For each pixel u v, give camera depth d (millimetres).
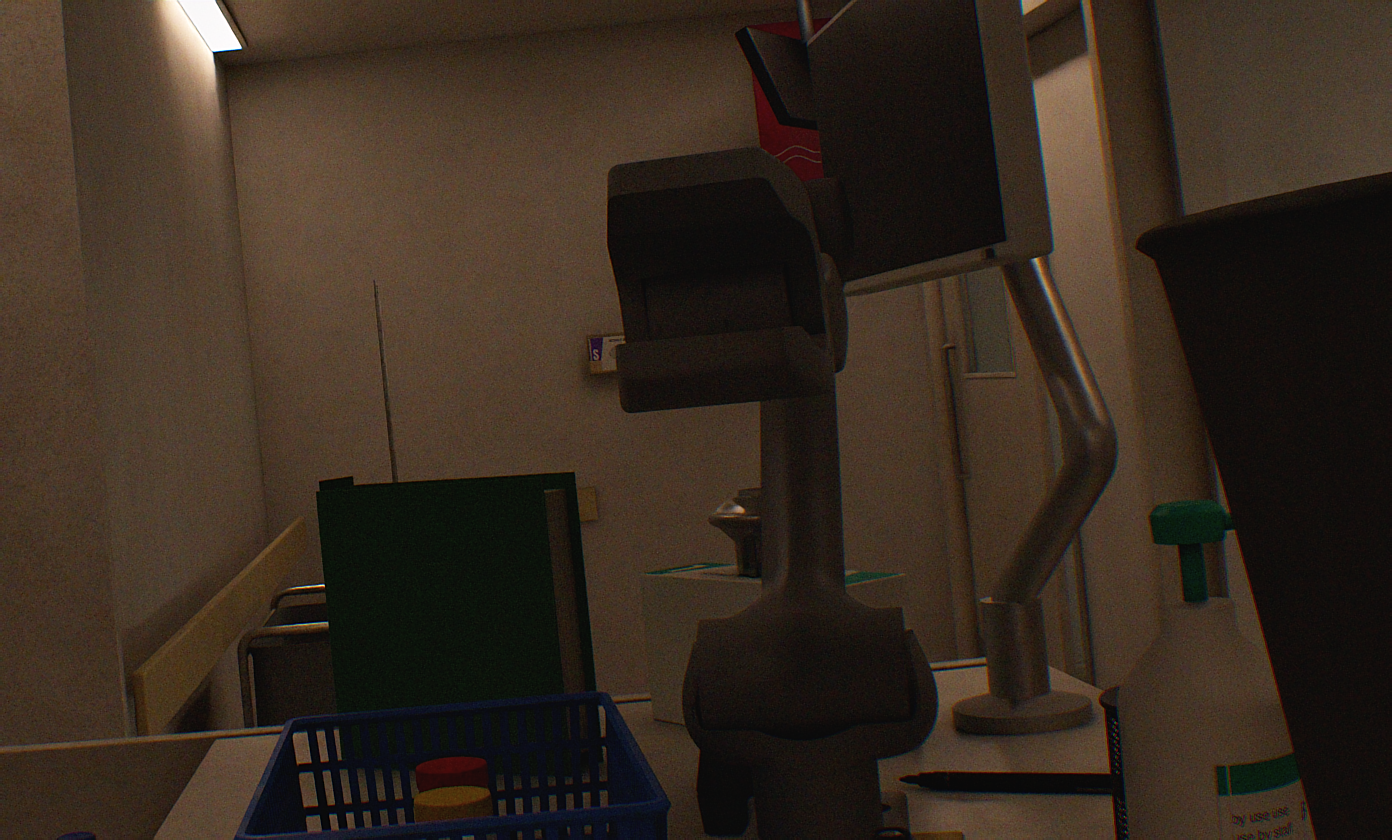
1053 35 4971
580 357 6408
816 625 885
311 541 6421
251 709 3825
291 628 3828
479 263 6453
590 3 6048
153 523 3945
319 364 6463
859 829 868
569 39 6489
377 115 6513
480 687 1285
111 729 2736
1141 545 4676
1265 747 689
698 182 657
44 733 2742
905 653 870
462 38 6457
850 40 1380
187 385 4715
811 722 876
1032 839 956
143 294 4135
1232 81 4937
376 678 1337
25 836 1543
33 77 2815
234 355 5906
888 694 859
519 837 1091
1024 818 1001
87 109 3646
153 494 3986
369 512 1341
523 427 6403
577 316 6418
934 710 874
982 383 5704
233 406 5727
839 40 1415
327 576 1363
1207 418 199
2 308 2792
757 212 666
